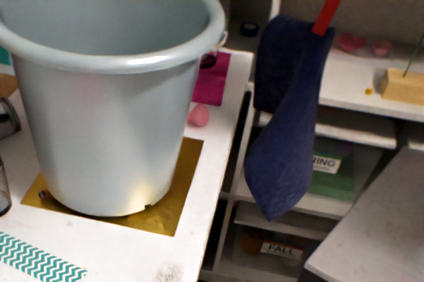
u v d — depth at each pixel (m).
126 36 0.750
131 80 0.551
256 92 0.914
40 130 0.645
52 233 0.719
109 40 0.756
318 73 0.778
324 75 1.264
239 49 1.332
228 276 1.755
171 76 0.574
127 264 0.688
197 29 0.660
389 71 1.203
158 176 0.706
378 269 0.808
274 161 0.857
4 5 0.610
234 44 1.349
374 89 1.232
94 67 0.513
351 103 1.188
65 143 0.632
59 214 0.745
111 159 0.641
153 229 0.734
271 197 0.913
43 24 0.697
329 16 0.716
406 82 1.172
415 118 1.177
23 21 0.663
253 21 1.450
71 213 0.747
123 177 0.671
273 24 0.796
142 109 0.589
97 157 0.638
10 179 0.790
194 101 0.965
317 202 1.473
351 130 1.301
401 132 1.365
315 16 1.416
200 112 0.889
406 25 1.376
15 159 0.824
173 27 0.705
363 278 0.794
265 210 0.938
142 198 0.722
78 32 0.737
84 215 0.745
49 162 0.685
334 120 1.325
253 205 1.638
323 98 1.196
